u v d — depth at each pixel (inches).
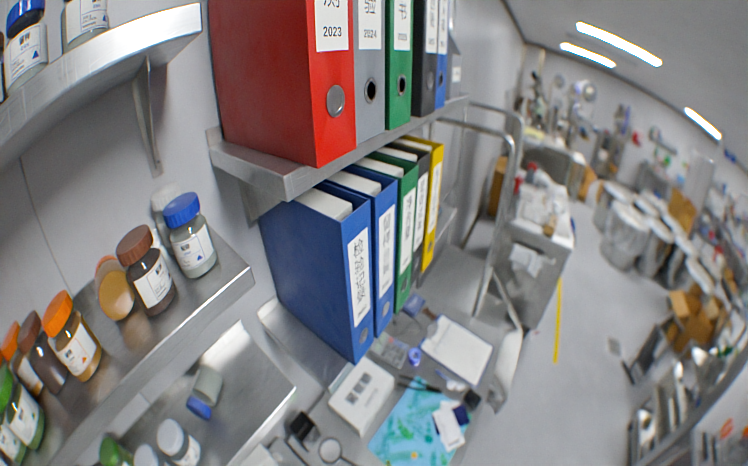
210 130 15.29
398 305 25.57
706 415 13.19
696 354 24.97
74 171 7.08
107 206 9.79
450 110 26.56
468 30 54.05
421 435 32.71
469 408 35.35
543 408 58.86
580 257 107.92
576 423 52.84
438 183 26.52
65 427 3.63
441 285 63.79
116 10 6.22
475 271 67.27
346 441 32.30
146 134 11.13
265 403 17.70
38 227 5.00
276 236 20.21
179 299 10.57
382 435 32.90
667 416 27.13
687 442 15.85
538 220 66.41
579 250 112.14
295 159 11.87
